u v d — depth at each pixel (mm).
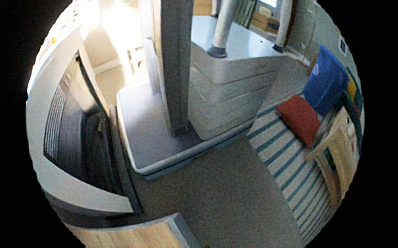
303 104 926
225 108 477
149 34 455
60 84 270
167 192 664
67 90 327
